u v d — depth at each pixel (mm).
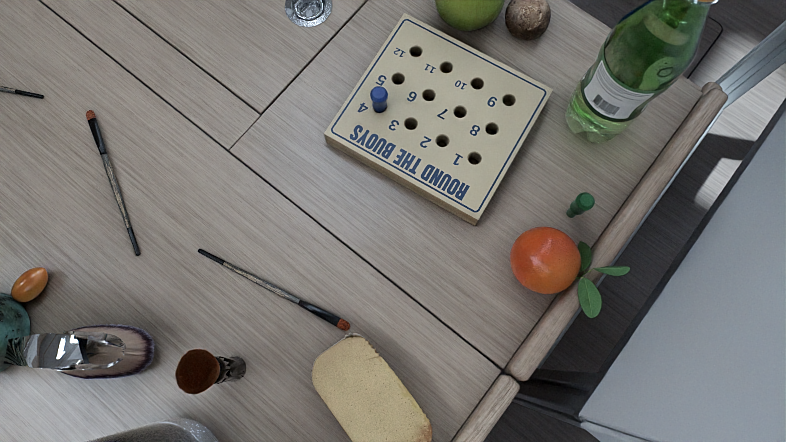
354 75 590
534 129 574
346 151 561
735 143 1334
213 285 536
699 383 330
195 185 561
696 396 323
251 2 613
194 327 527
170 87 588
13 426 507
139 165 567
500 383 496
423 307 540
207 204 556
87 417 508
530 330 523
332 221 551
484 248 543
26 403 511
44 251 546
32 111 583
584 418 465
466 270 538
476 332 523
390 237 546
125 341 479
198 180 563
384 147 544
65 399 512
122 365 480
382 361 487
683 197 1301
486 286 534
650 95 456
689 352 369
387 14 608
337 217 552
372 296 532
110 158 569
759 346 300
